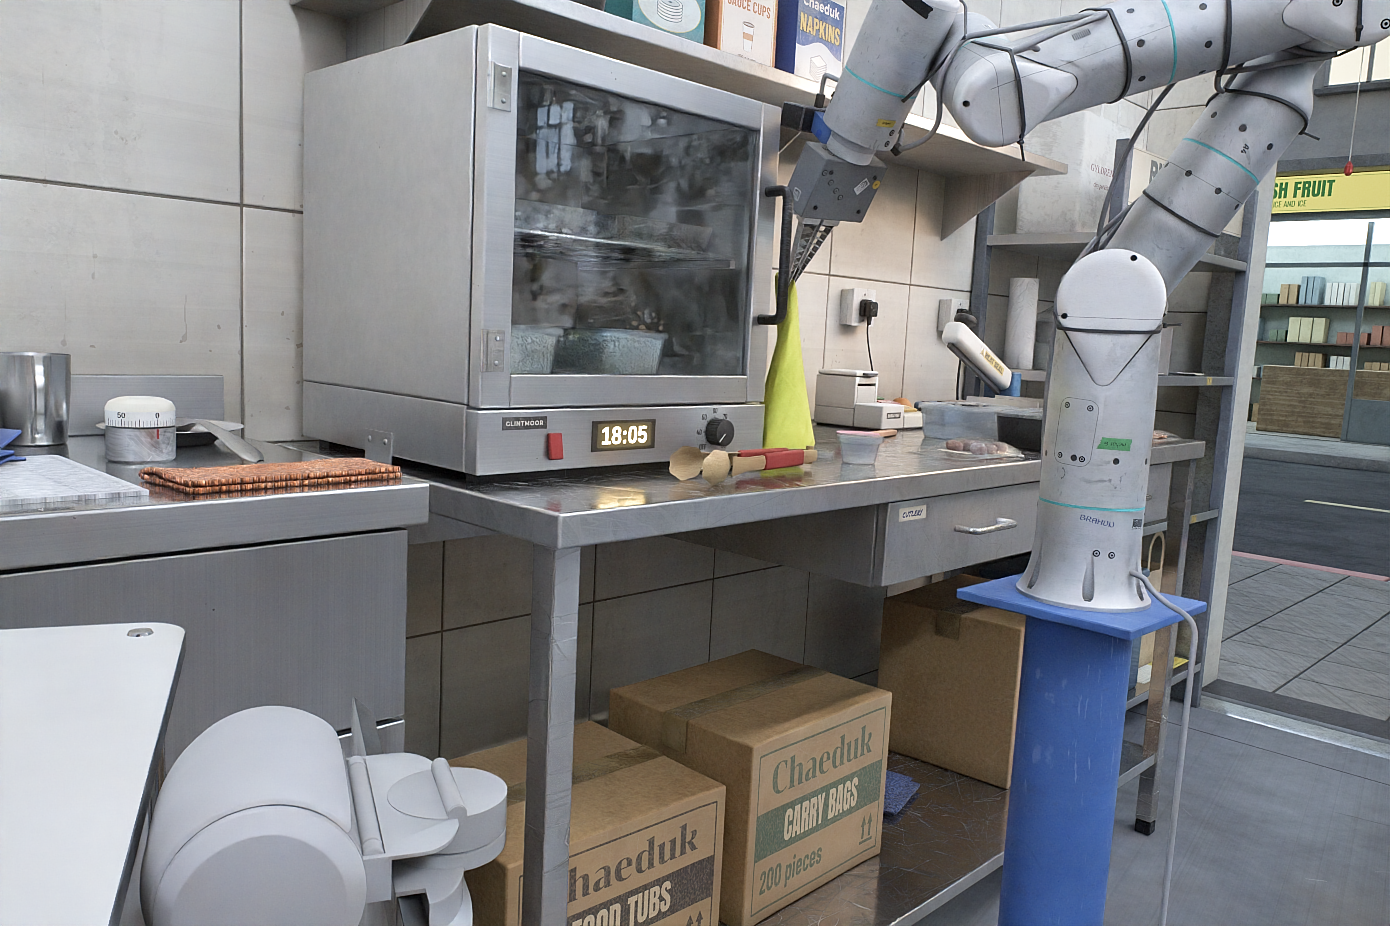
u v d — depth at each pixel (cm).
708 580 204.8
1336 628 413.9
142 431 101.5
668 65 154.9
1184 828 232.5
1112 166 255.6
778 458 131.0
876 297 232.6
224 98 129.7
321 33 137.4
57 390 110.9
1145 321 120.3
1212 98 126.5
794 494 122.4
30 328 118.0
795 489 122.5
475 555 164.8
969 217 242.4
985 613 209.8
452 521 157.8
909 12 122.4
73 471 92.8
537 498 105.5
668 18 155.8
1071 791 129.4
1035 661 131.3
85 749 37.8
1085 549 126.1
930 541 147.6
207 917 30.3
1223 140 123.2
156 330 127.5
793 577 223.7
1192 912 197.6
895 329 239.4
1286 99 120.7
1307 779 263.1
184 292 129.2
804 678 176.6
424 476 116.3
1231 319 299.3
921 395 250.5
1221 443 303.0
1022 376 251.9
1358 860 221.6
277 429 139.7
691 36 159.1
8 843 31.1
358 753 49.3
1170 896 203.0
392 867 35.7
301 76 136.2
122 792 34.6
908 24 123.0
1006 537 163.6
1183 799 247.6
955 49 121.5
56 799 33.9
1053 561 128.5
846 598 238.7
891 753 218.7
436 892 34.3
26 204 116.3
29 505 78.9
